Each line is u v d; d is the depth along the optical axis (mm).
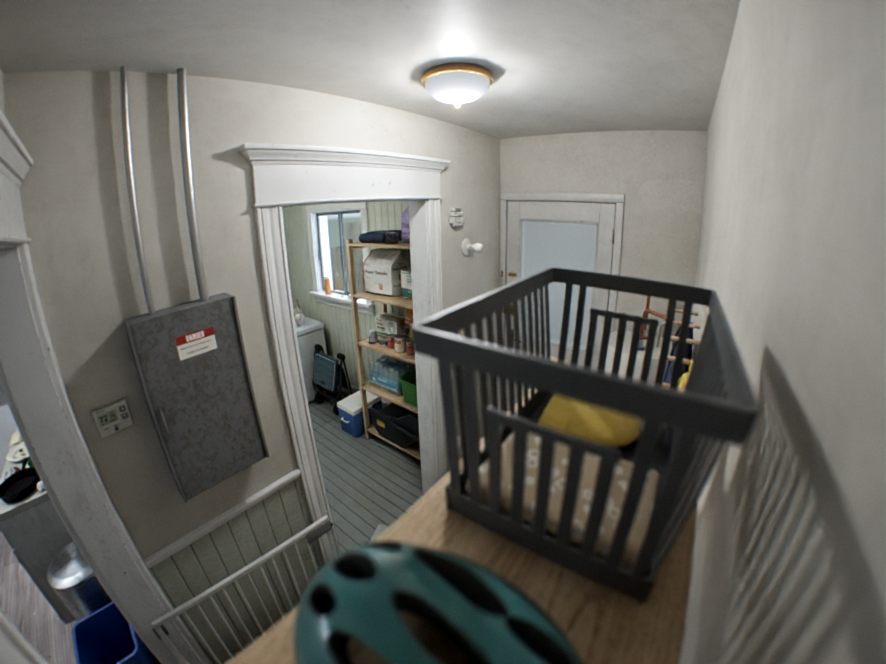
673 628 217
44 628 1186
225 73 932
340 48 907
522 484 288
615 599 253
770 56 344
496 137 2423
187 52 735
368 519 2422
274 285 1279
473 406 292
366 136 1520
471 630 155
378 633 147
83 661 866
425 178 1867
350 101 1408
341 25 771
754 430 334
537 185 2405
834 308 184
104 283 807
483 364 266
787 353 273
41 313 647
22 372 607
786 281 300
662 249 1988
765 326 363
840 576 110
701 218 1791
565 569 289
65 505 706
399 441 3030
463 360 277
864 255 145
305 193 1310
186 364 973
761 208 431
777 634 148
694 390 365
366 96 1396
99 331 812
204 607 1157
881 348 121
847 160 165
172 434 953
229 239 1118
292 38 800
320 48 889
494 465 302
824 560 129
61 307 713
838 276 181
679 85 1071
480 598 184
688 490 238
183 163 901
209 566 1176
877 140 124
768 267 376
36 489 1185
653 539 221
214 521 1173
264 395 1329
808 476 180
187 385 982
